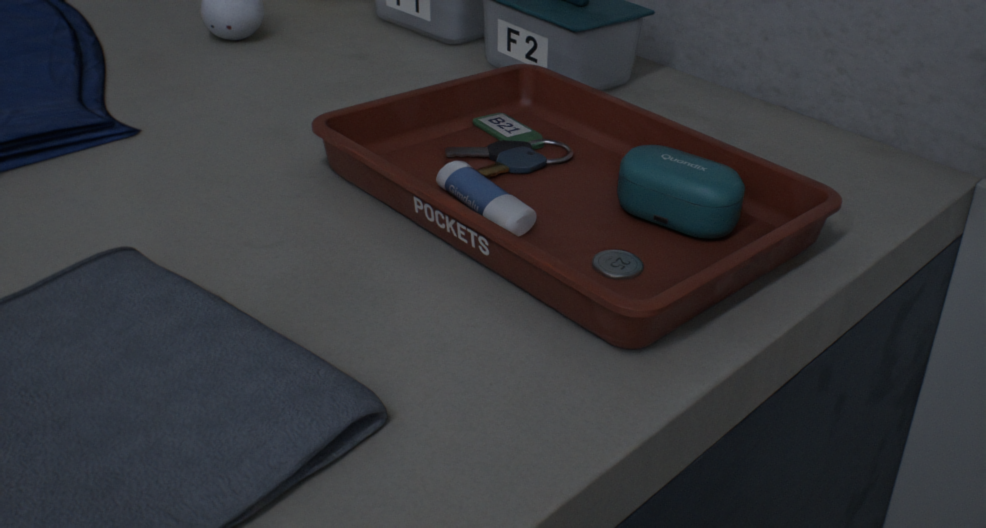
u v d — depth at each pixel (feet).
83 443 1.050
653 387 1.274
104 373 1.152
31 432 1.056
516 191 1.717
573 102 1.993
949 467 2.151
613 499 1.170
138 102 1.952
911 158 2.042
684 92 2.279
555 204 1.686
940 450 2.156
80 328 1.221
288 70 2.182
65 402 1.105
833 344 1.607
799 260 1.611
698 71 2.390
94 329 1.223
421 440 1.146
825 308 1.520
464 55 2.376
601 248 1.563
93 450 1.042
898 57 2.044
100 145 1.765
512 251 1.390
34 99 1.829
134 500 0.981
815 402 1.631
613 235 1.605
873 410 1.919
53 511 0.960
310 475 1.080
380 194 1.632
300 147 1.831
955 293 2.042
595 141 1.941
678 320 1.365
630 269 1.502
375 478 1.085
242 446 1.058
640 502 1.231
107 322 1.235
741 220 1.693
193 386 1.139
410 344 1.312
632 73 2.366
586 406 1.228
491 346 1.323
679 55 2.416
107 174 1.668
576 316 1.363
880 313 1.747
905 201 1.851
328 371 1.173
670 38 2.421
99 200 1.586
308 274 1.443
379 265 1.483
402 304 1.395
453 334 1.341
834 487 1.884
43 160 1.689
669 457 1.254
